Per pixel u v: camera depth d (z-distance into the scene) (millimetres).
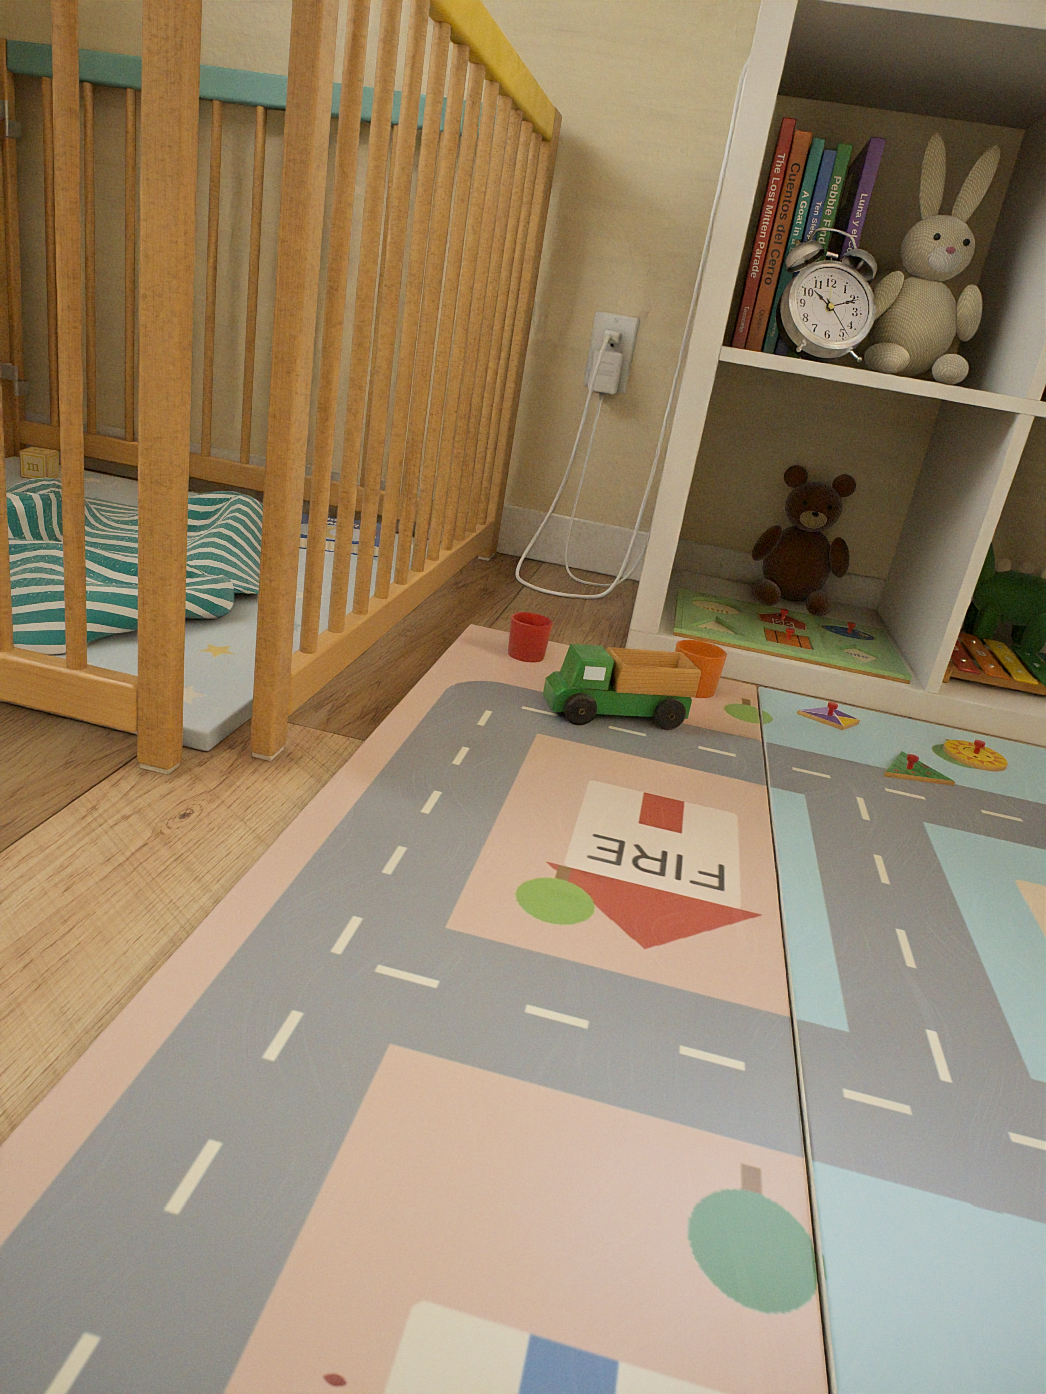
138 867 629
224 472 1610
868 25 968
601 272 1429
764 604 1394
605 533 1553
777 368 1052
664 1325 383
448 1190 426
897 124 1288
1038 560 1444
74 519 688
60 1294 356
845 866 762
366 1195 417
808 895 711
